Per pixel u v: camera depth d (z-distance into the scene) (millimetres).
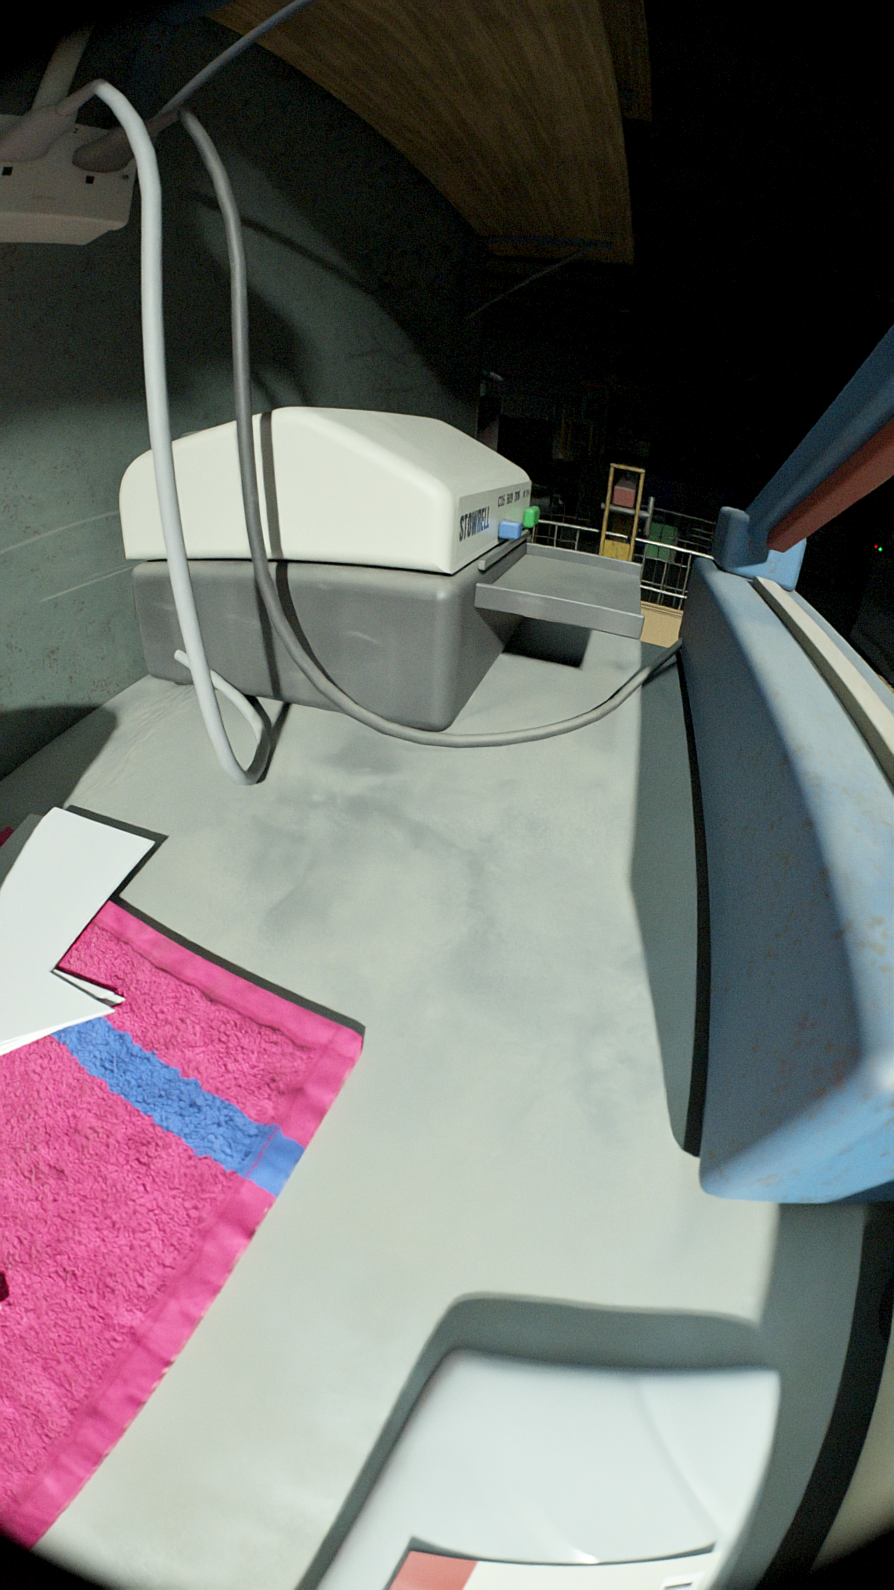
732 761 186
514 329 9921
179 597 152
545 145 233
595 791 248
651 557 1833
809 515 200
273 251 258
